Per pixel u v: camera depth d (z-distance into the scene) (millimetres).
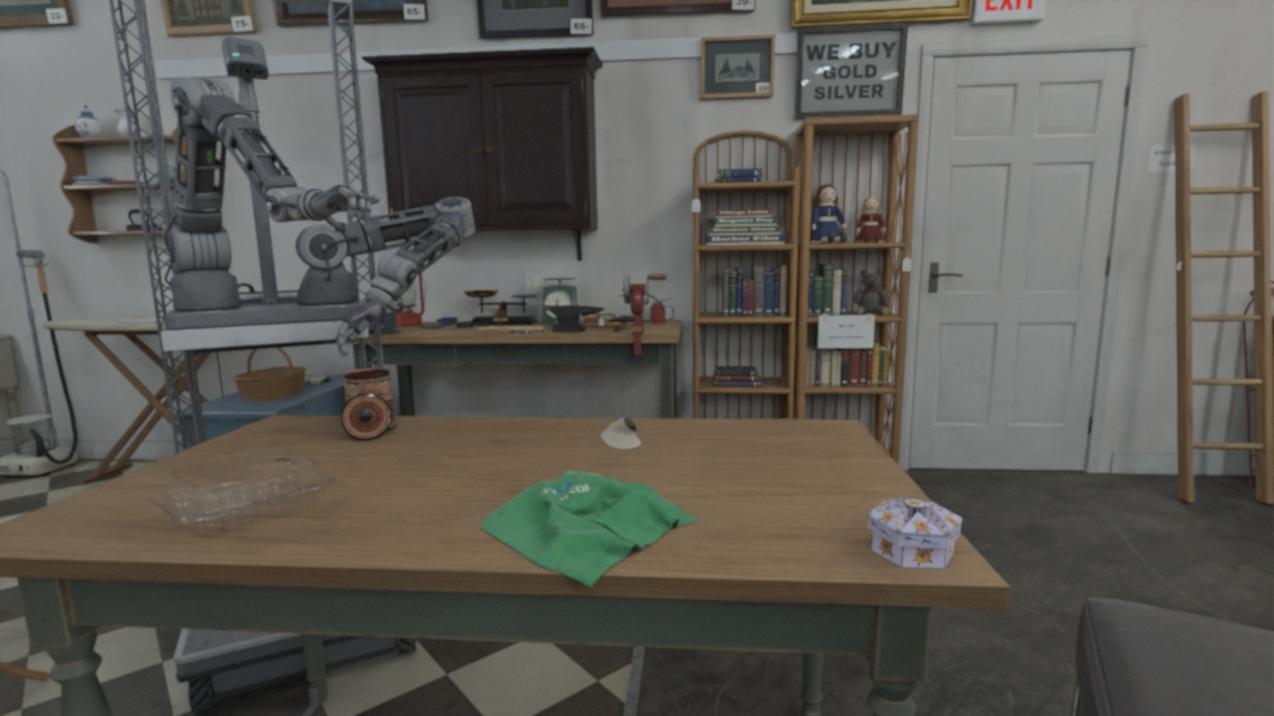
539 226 3186
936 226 3257
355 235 1750
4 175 3500
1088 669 660
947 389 3400
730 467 1272
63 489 3386
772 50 3130
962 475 3390
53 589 1013
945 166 3204
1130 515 2869
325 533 1003
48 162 3593
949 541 857
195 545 968
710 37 3137
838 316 3069
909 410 3419
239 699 1776
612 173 3344
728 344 3429
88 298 3718
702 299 3420
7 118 3568
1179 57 3030
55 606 1019
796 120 3223
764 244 3072
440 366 3610
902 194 3242
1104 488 3184
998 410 3394
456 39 3292
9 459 3563
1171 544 2591
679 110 3261
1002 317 3309
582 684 1816
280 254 3574
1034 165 3179
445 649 1984
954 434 3436
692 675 1846
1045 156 3157
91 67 3478
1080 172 3160
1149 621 696
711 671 1863
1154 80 3056
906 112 3173
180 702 1768
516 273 3480
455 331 3106
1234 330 3223
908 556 869
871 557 900
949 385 3396
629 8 3160
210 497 1157
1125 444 3367
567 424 1598
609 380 3542
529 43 3265
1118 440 3366
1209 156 3094
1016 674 1830
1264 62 3004
